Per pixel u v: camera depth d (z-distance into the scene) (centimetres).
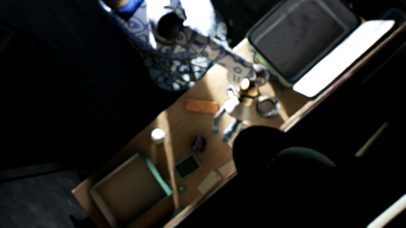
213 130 187.7
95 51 313.6
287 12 203.5
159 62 277.5
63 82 314.8
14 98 319.8
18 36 286.0
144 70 305.4
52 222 195.3
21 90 319.7
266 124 199.8
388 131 90.7
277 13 195.5
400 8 281.1
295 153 100.0
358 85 106.8
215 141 202.8
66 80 314.6
